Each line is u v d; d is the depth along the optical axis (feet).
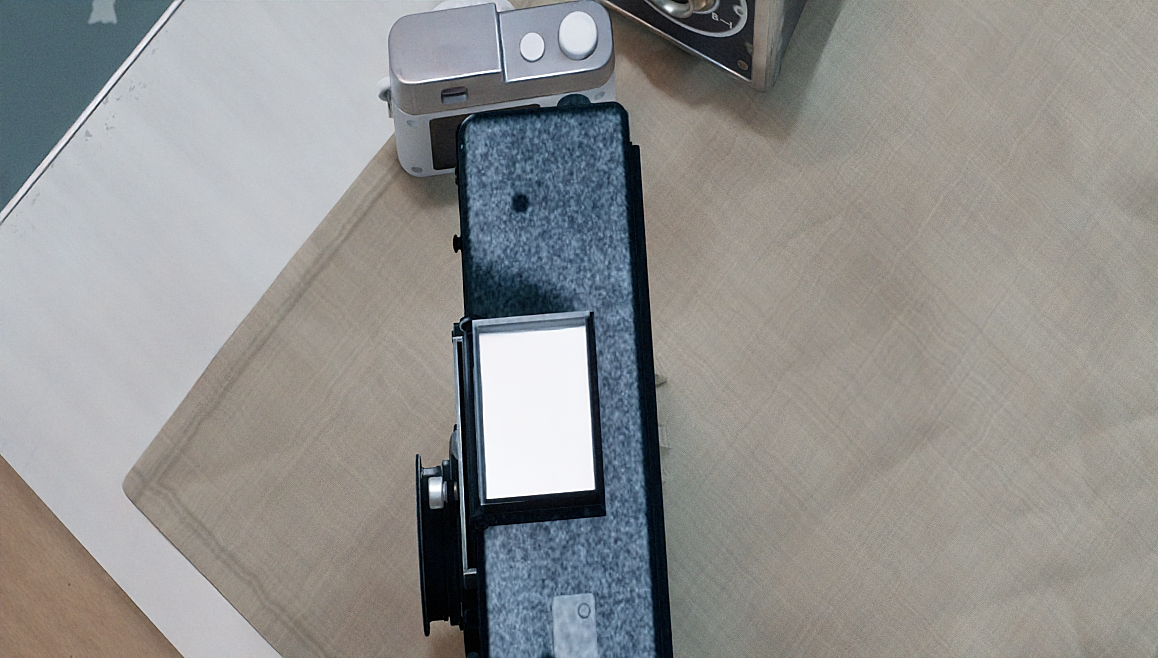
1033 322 4.051
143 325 4.066
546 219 3.551
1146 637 3.923
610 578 3.424
